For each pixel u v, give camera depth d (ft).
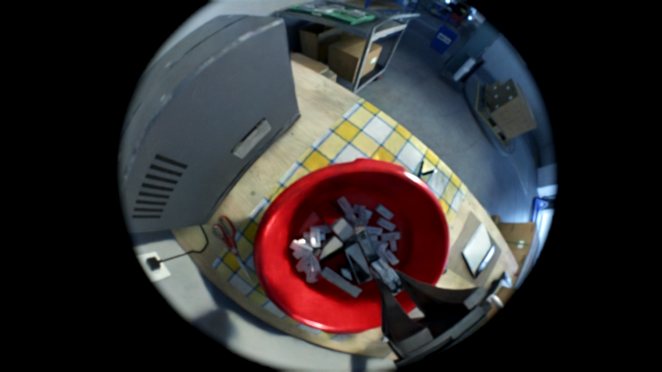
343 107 1.462
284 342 0.743
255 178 1.231
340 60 3.514
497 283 1.015
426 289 0.318
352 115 1.444
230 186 1.099
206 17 1.135
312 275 1.004
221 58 0.369
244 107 0.702
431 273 0.810
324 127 1.392
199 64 0.317
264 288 0.644
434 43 6.204
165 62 0.319
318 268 0.985
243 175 1.224
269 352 0.510
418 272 0.921
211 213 1.037
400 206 1.202
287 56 0.651
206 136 0.591
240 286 0.975
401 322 0.216
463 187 1.400
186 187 0.629
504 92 3.913
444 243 0.818
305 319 0.627
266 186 1.227
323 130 1.385
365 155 1.367
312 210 1.212
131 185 0.240
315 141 1.350
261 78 0.644
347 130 1.403
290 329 0.901
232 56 0.404
